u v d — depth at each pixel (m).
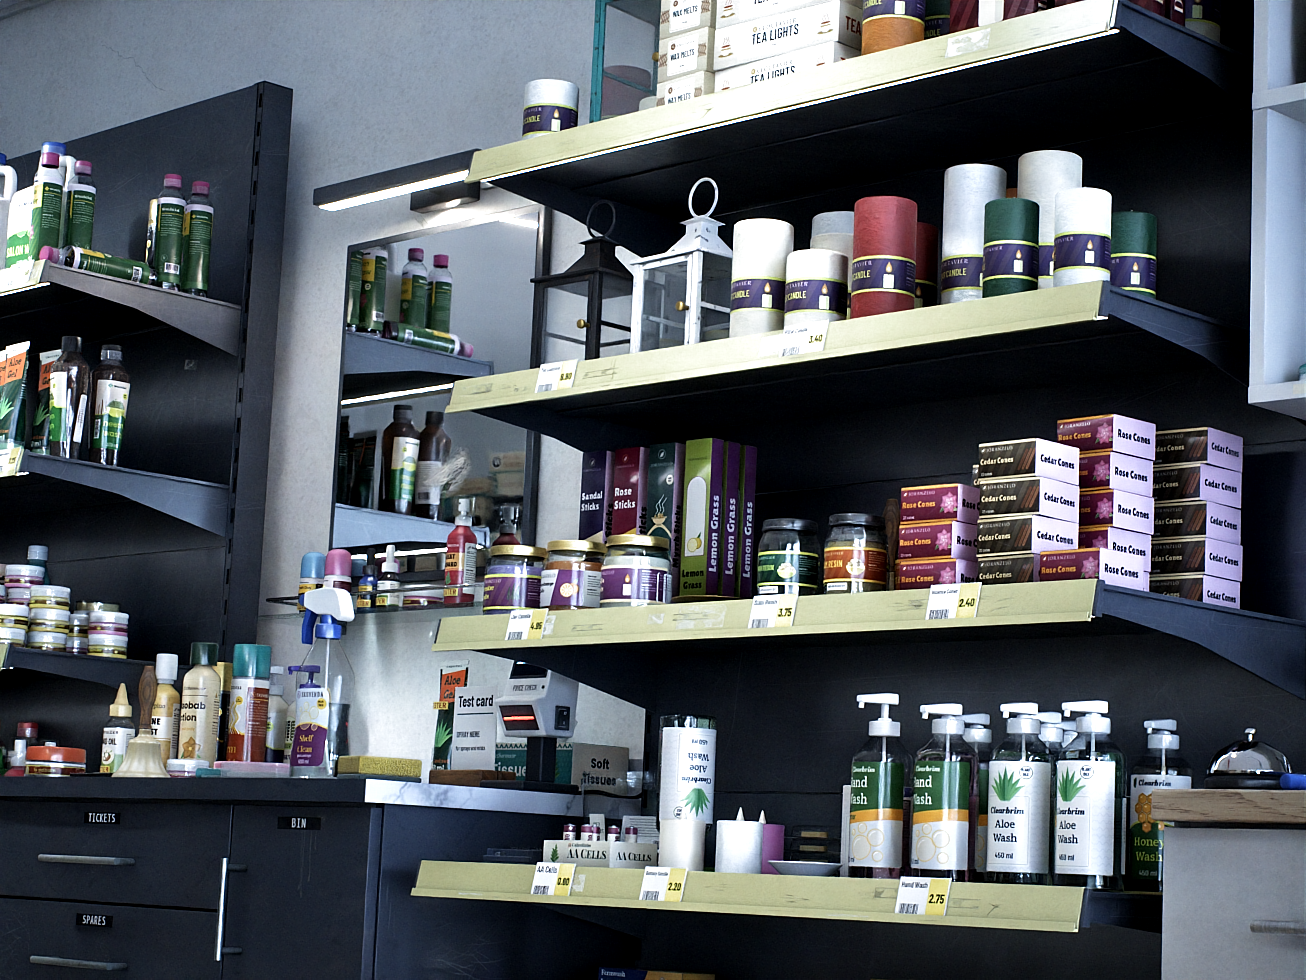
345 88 4.383
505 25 4.107
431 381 4.088
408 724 4.048
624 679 3.477
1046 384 3.102
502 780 3.457
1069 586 2.586
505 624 3.170
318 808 3.310
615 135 3.157
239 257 4.344
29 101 5.112
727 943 3.367
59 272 4.080
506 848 3.385
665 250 3.589
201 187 4.316
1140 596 2.614
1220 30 2.916
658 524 3.271
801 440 3.392
